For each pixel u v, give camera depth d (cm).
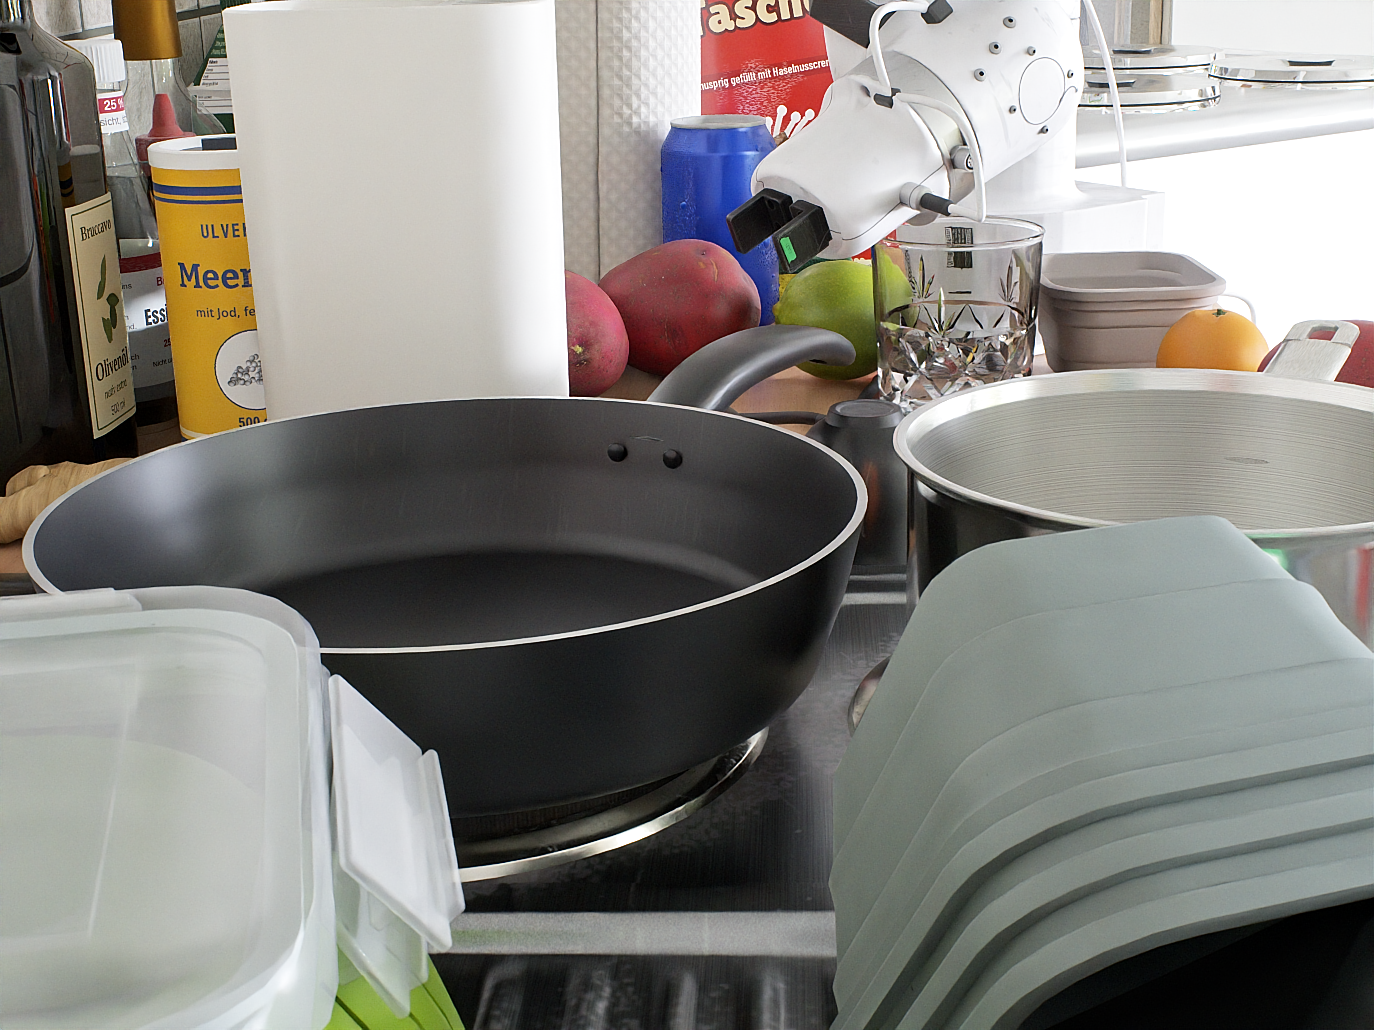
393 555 66.9
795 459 61.5
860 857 36.2
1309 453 60.0
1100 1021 28.9
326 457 66.2
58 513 56.6
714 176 105.9
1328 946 27.9
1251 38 334.8
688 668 47.7
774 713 52.0
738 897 47.6
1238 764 28.9
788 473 61.9
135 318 91.3
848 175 82.5
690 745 49.4
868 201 82.4
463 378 72.7
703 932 46.8
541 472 67.6
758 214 85.5
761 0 120.3
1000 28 85.0
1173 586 32.5
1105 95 207.5
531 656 45.4
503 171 70.4
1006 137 85.7
